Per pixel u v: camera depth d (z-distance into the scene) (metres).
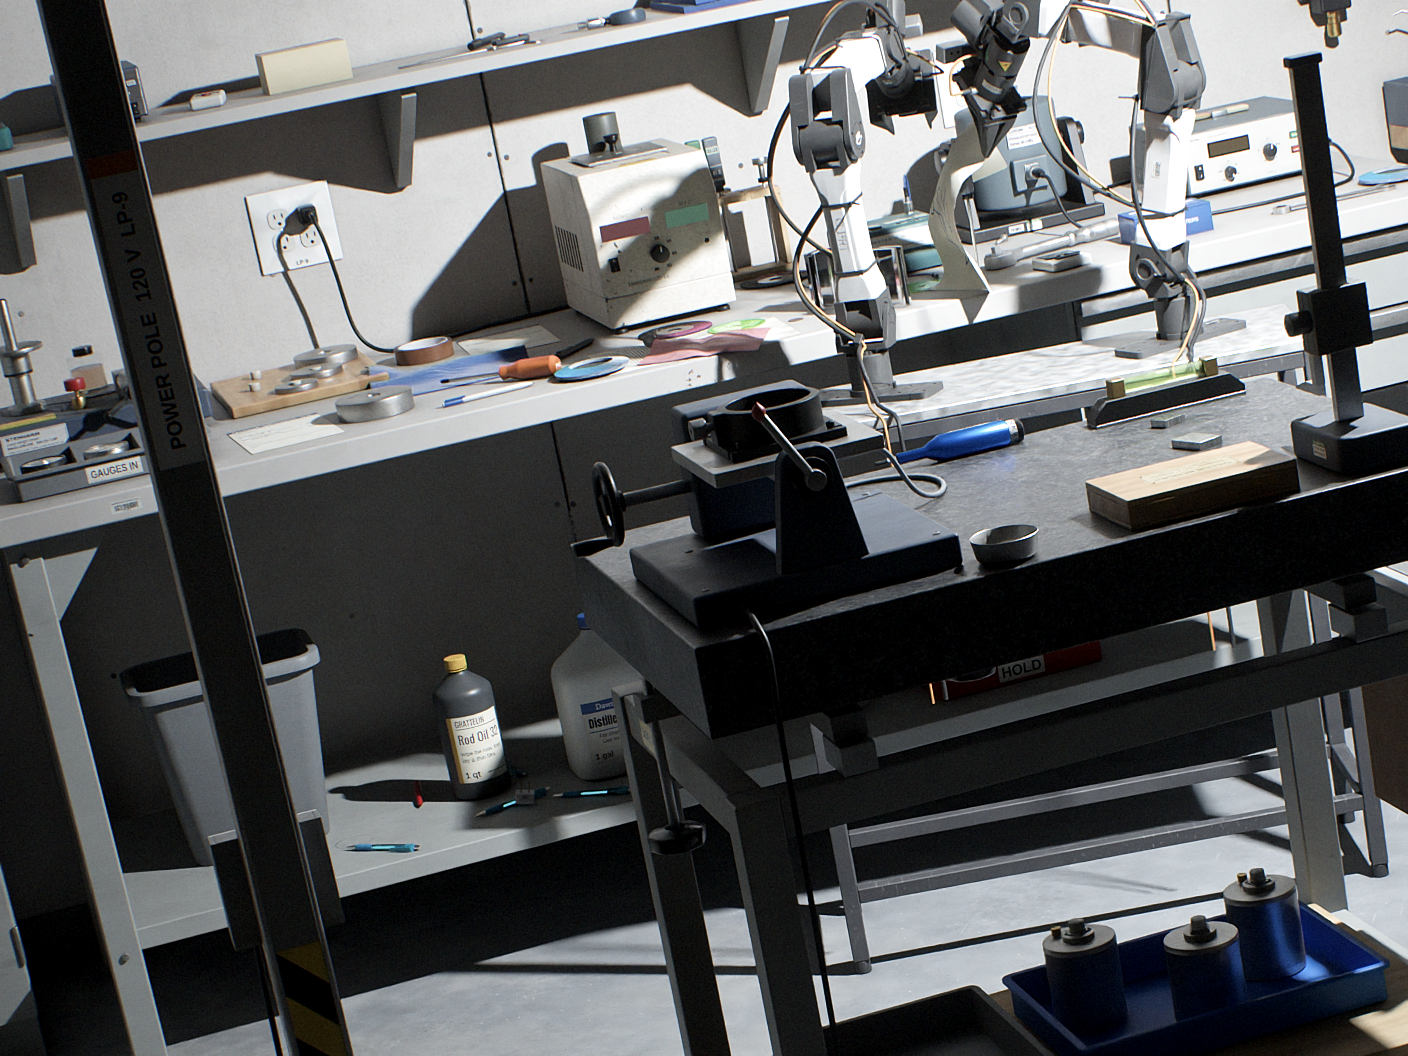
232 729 3.451
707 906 5.614
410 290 5.786
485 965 5.528
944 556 3.706
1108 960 4.186
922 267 5.576
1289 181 5.798
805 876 3.646
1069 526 3.796
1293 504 3.744
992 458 4.184
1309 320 3.810
